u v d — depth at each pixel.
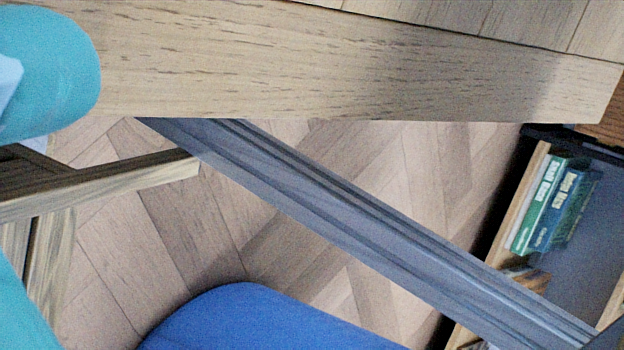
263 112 0.542
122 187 1.006
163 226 1.883
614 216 3.394
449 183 2.886
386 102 0.648
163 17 0.446
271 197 1.026
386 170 2.524
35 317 0.068
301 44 0.541
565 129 3.405
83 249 1.730
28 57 0.102
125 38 0.433
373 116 0.642
